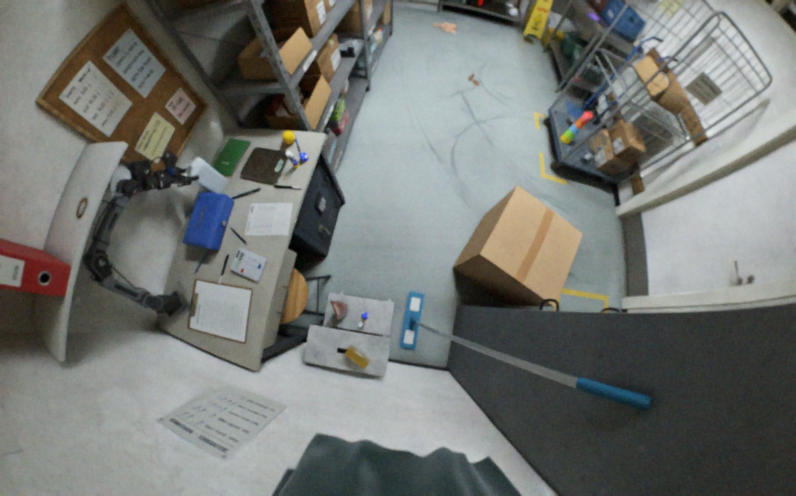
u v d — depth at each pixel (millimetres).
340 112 1528
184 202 858
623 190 1665
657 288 1253
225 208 836
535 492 328
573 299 1534
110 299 539
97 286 485
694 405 148
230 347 748
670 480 122
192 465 252
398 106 1954
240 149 956
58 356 224
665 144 1178
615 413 279
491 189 1750
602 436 282
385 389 913
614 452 241
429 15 2473
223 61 815
